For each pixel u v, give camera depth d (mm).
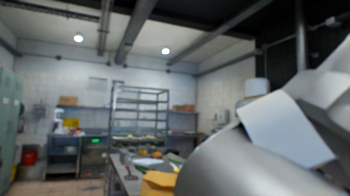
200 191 88
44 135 4572
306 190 70
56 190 3516
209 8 3104
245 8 2784
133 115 5287
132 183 1169
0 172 3016
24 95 4521
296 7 2785
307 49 2666
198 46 4205
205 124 5379
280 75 3313
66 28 4016
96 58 5119
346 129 76
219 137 101
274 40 3481
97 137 4432
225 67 4744
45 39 4645
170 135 4836
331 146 82
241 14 2894
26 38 4629
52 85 4727
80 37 4186
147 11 2610
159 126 5493
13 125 3366
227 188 80
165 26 3762
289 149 87
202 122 5534
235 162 86
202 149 100
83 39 4555
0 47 3835
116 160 1782
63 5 3182
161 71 5672
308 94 89
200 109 5692
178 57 4997
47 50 4765
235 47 4456
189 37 4218
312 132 85
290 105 93
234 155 89
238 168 83
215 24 3517
